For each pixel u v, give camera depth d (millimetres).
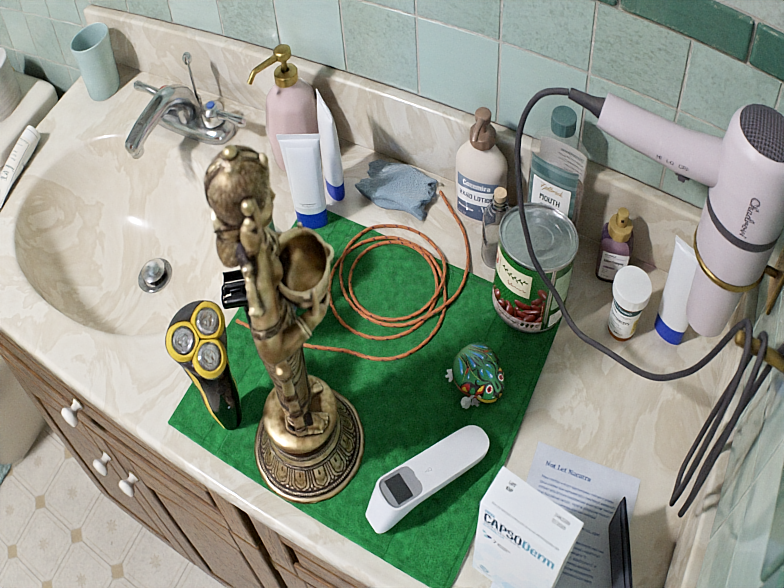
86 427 1057
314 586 916
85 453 1278
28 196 1056
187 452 795
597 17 710
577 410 788
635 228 858
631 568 616
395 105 940
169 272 1119
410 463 725
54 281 1069
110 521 1638
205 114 1036
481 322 855
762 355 468
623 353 821
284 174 1015
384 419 798
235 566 1157
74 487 1690
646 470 740
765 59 615
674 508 712
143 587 1544
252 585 1206
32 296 936
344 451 761
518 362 822
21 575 1556
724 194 559
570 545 555
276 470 756
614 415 780
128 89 1162
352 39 918
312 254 609
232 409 773
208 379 686
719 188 565
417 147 973
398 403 807
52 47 1315
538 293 791
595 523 714
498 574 668
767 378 559
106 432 989
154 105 987
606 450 759
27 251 1033
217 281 1074
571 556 698
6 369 1559
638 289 776
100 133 1107
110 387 848
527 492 584
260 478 769
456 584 696
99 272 1120
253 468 776
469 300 873
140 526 1629
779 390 499
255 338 553
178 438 806
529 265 775
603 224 885
